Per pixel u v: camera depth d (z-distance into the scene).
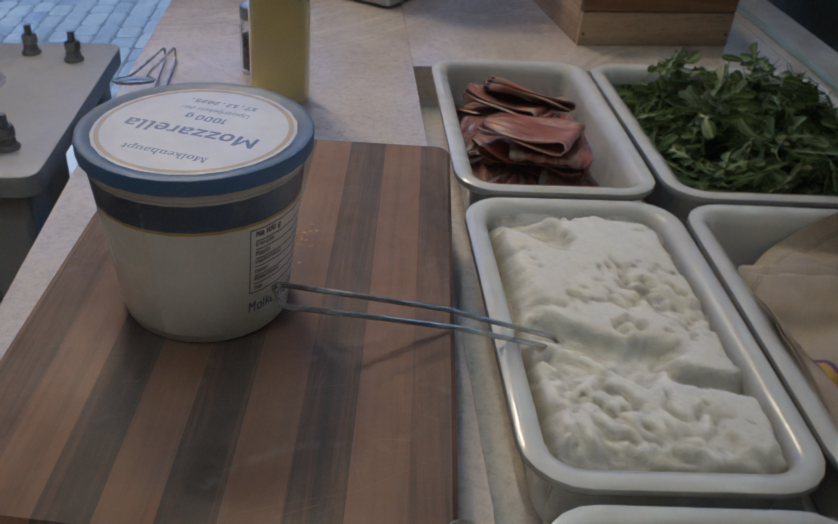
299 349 0.492
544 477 0.442
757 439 0.457
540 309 0.556
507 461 0.535
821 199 0.676
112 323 0.512
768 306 0.549
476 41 1.023
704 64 0.970
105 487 0.408
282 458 0.423
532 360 0.526
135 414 0.449
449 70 0.919
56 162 0.918
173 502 0.400
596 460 0.459
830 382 0.512
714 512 0.416
